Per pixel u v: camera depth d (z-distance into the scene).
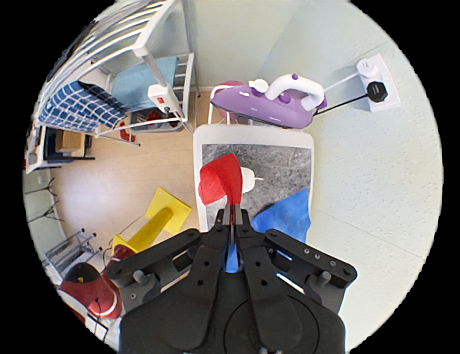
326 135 0.309
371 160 0.164
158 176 1.020
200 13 0.203
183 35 0.332
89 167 0.794
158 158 1.001
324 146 0.326
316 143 0.362
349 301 0.116
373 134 0.147
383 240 0.106
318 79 0.270
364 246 0.157
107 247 0.927
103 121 0.259
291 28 0.245
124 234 0.986
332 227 0.288
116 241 0.369
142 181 0.989
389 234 0.094
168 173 1.038
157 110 0.926
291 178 0.293
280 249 0.052
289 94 0.208
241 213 0.098
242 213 0.098
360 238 0.178
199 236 0.062
